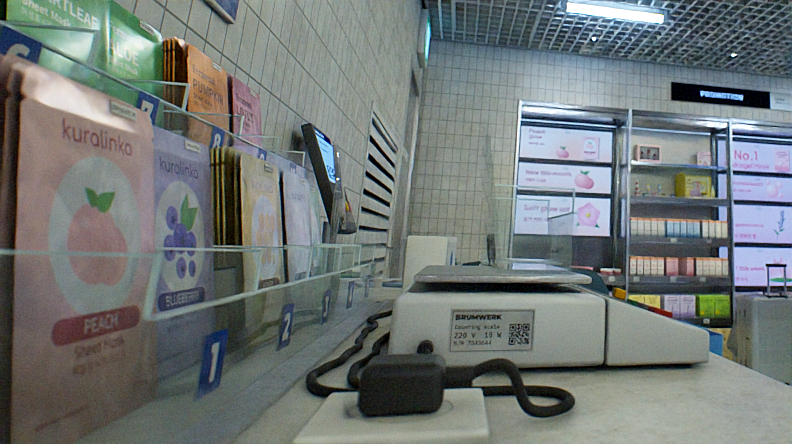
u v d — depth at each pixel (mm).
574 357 430
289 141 1236
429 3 3916
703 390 386
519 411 327
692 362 453
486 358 414
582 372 432
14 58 254
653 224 4679
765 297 4164
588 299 443
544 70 4682
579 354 432
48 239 251
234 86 761
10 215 238
